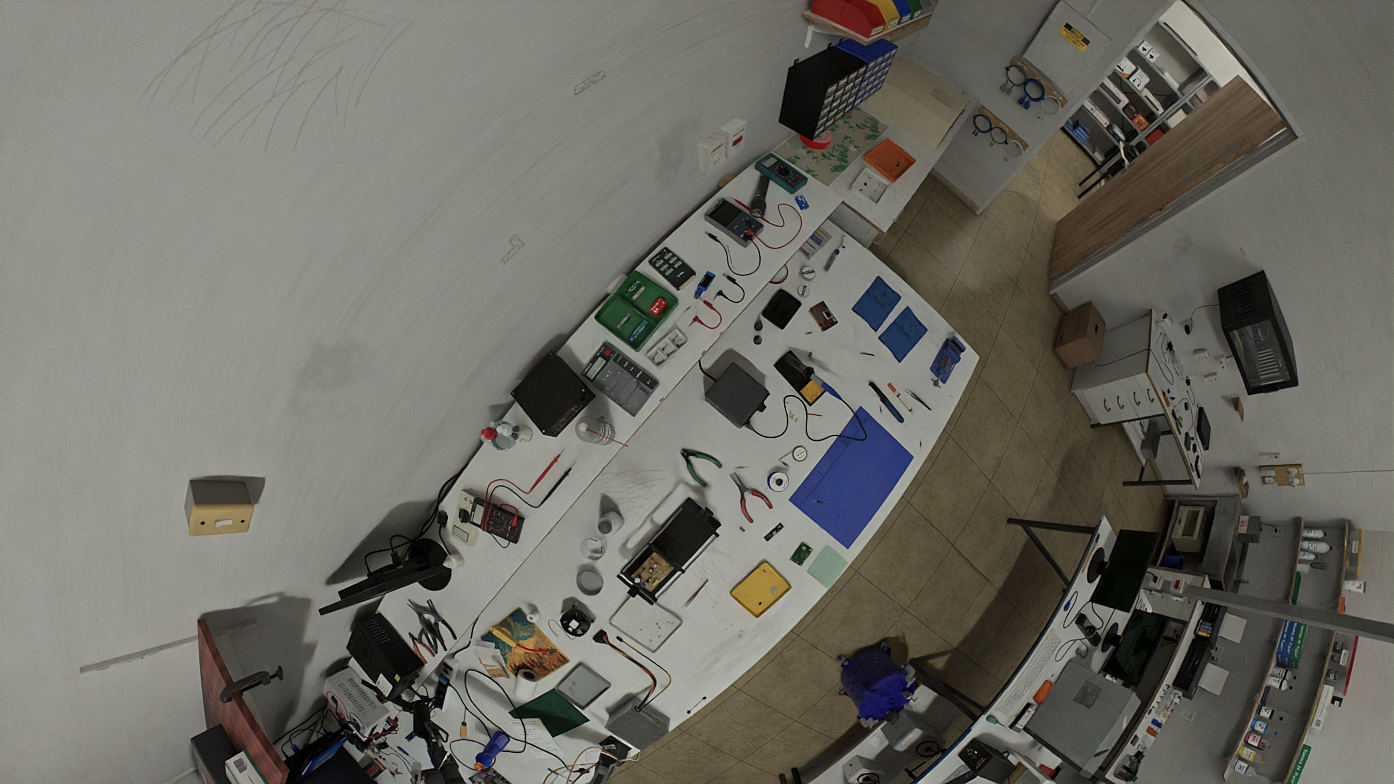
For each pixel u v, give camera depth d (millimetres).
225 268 169
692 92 669
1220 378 782
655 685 955
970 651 1582
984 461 1805
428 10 186
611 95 525
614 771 1510
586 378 967
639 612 1015
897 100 1126
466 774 848
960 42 1107
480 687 955
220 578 253
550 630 1006
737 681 1643
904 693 1201
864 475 1070
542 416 889
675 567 940
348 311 390
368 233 347
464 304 627
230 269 176
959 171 1932
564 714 940
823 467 1078
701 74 634
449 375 716
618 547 1055
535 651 981
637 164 749
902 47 1243
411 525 904
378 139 267
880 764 1247
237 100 90
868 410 1105
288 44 97
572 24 342
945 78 1344
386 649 745
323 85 159
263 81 101
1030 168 2223
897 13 568
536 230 660
